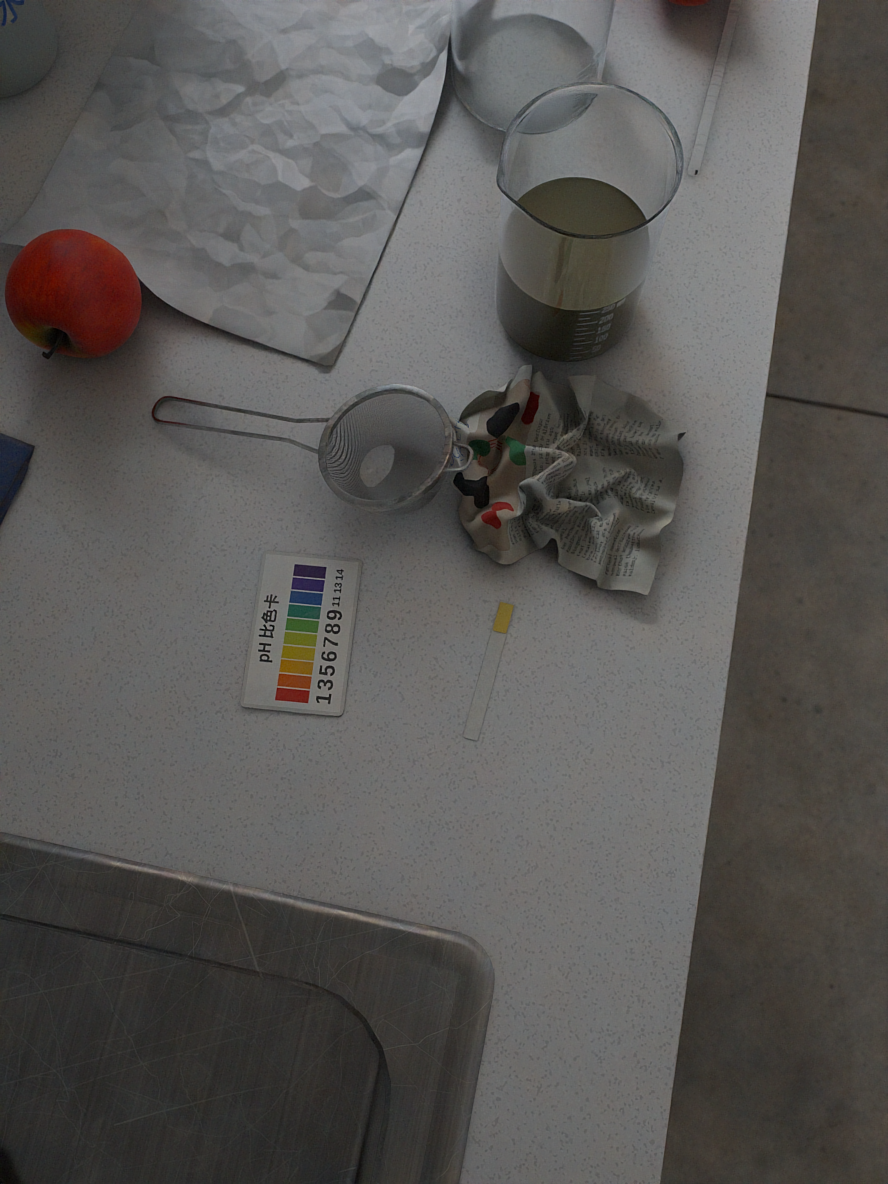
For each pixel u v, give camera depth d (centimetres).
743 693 141.8
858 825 136.8
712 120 60.7
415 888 49.2
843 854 135.8
